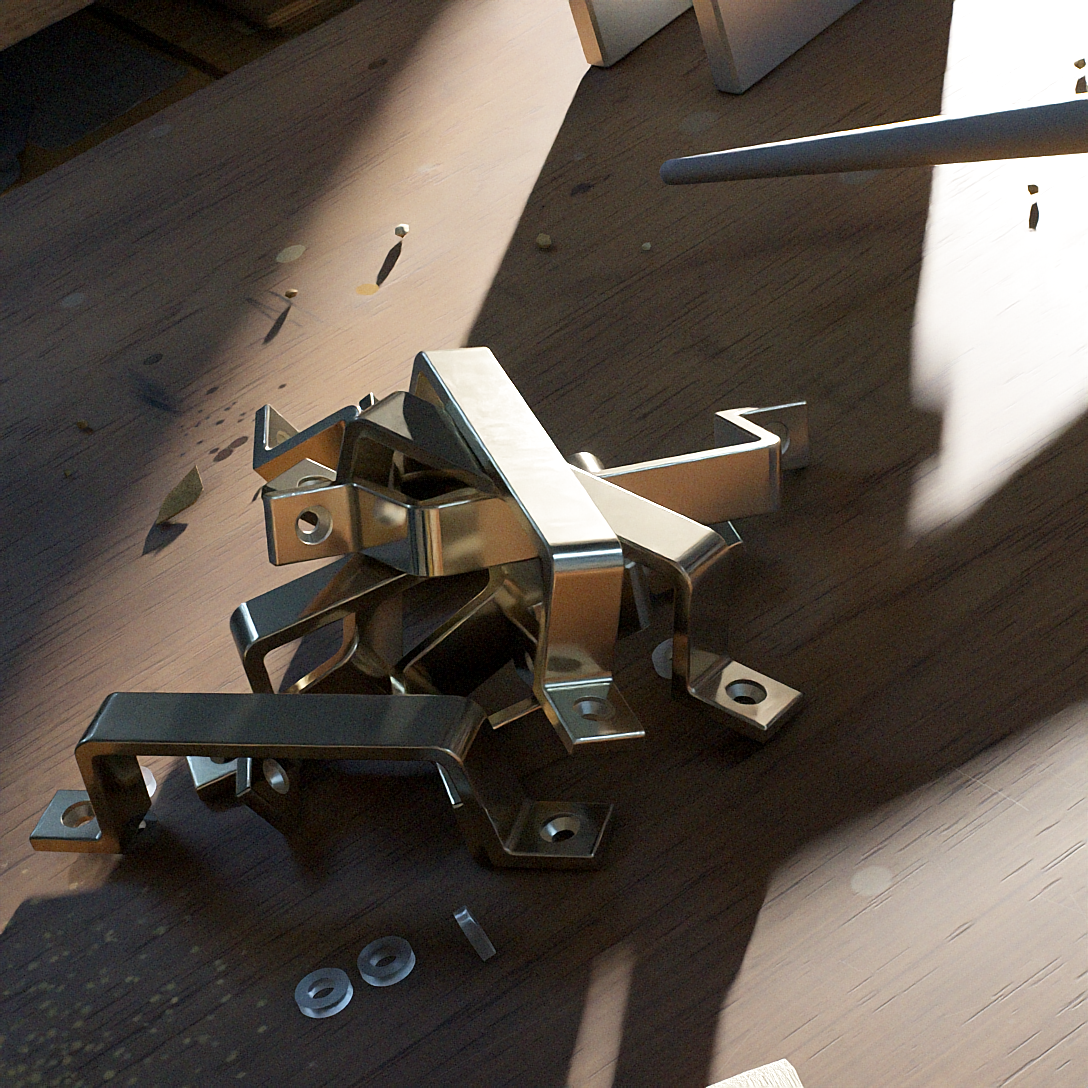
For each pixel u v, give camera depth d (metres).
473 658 0.716
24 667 0.803
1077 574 0.711
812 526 0.756
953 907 0.632
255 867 0.707
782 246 0.872
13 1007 0.690
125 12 2.626
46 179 1.048
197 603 0.805
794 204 0.889
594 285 0.883
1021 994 0.606
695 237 0.890
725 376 0.824
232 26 2.536
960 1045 0.599
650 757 0.699
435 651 0.713
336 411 0.788
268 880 0.702
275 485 0.746
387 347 0.887
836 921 0.638
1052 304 0.808
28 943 0.707
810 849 0.659
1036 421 0.766
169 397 0.899
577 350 0.856
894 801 0.664
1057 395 0.773
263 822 0.720
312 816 0.717
